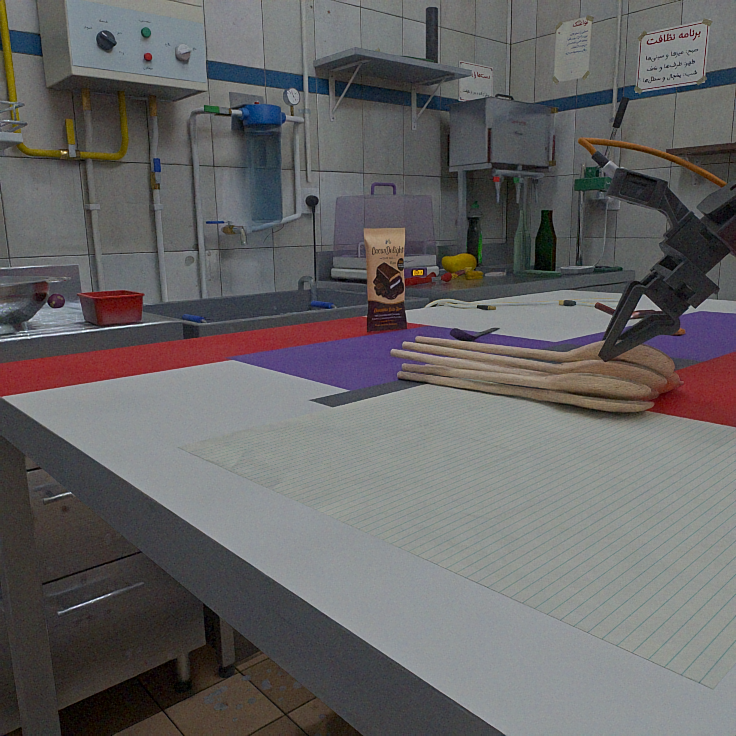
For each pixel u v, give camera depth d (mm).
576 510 435
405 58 2213
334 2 2264
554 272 2316
